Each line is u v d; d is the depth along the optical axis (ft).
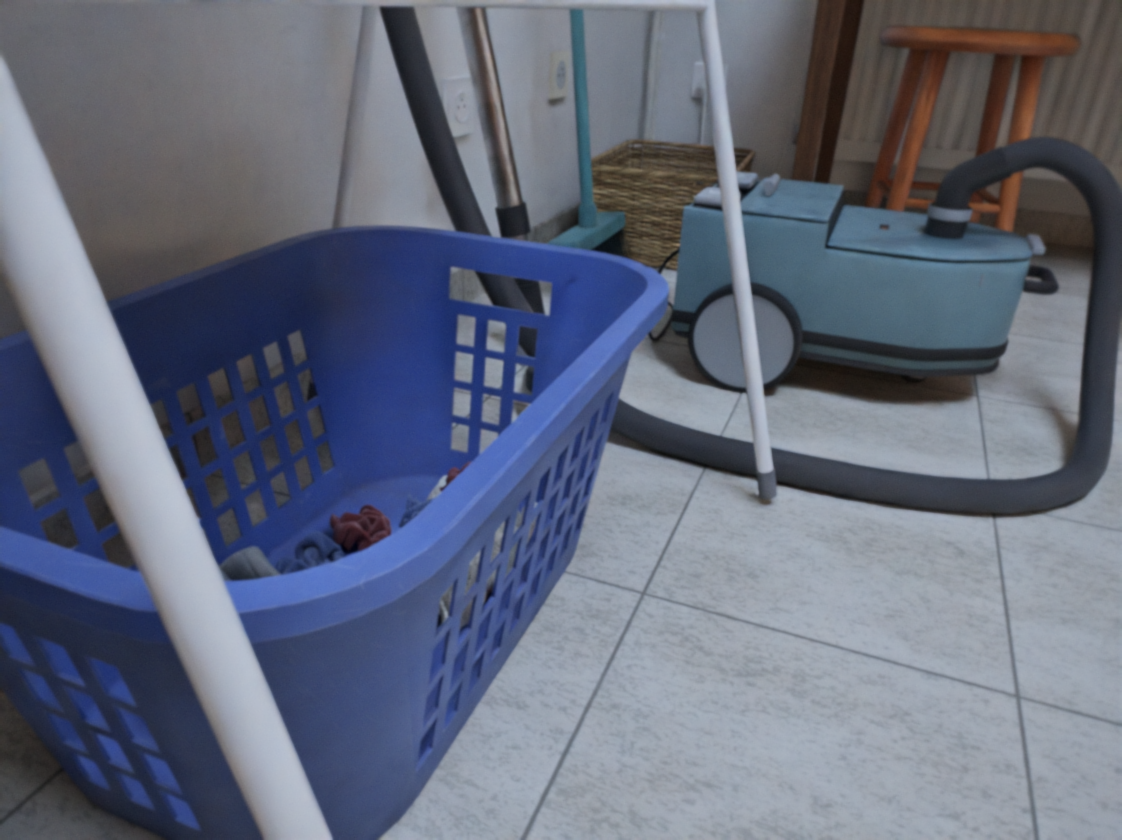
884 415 3.551
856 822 1.761
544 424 1.500
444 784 1.808
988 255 3.281
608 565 2.533
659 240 5.297
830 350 3.569
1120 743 1.981
